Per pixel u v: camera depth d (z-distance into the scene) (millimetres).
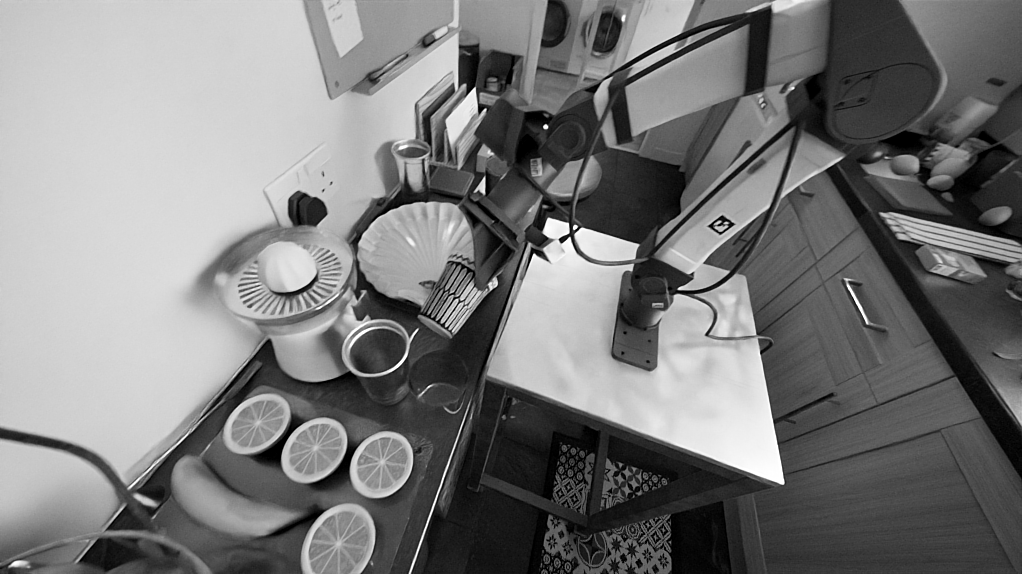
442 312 468
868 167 1117
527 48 2586
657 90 332
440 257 674
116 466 378
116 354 348
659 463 1358
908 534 687
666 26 3391
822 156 312
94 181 295
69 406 322
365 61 579
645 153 2883
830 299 1020
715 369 539
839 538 811
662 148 2829
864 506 778
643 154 2893
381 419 484
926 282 777
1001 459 588
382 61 625
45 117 258
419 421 487
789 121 320
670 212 2443
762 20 270
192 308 412
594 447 1369
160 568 275
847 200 1032
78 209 290
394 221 721
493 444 1342
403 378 447
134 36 294
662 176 2745
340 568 348
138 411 384
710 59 302
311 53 477
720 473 480
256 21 391
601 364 525
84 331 317
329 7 474
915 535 676
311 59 480
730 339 572
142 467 407
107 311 330
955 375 666
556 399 483
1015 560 543
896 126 271
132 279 343
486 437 708
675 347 558
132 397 374
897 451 745
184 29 327
